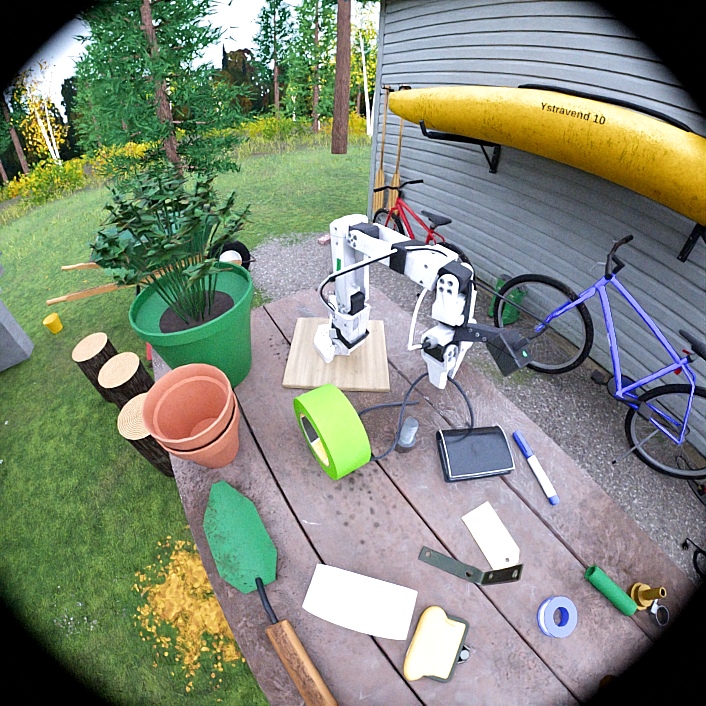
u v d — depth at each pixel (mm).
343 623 182
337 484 377
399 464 401
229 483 367
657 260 1098
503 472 381
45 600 625
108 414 1350
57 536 834
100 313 2033
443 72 1675
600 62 852
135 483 1098
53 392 1411
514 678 185
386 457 409
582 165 859
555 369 1521
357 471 392
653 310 1198
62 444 1170
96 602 692
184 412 373
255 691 582
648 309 1224
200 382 370
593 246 1413
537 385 1609
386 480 383
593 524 308
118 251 270
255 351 559
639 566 247
